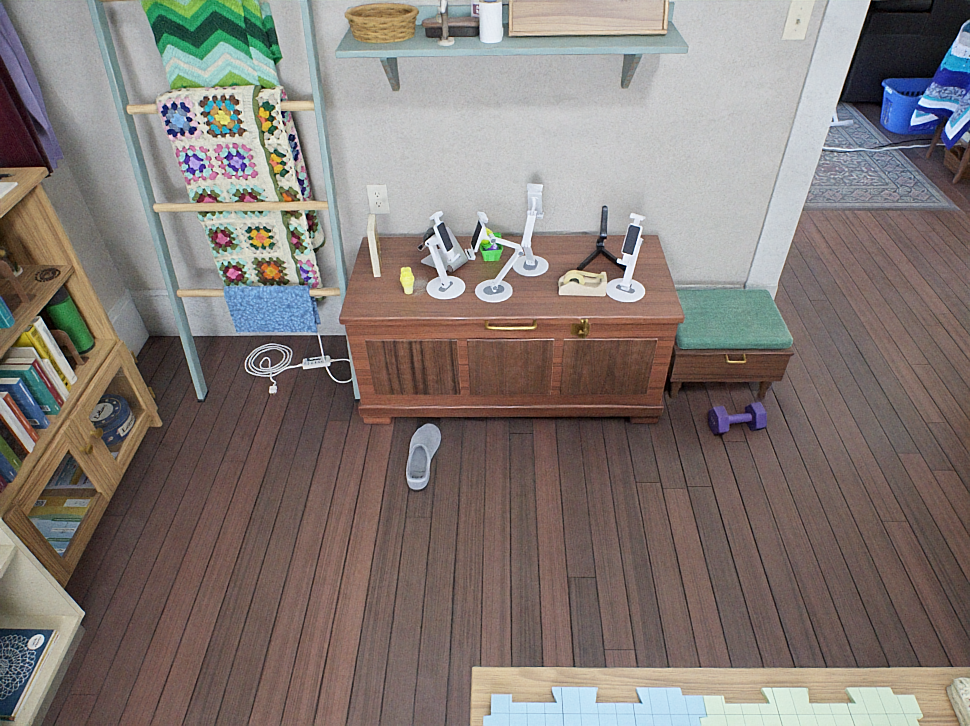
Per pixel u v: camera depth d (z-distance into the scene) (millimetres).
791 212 2343
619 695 954
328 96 2114
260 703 1677
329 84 2089
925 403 2411
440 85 2086
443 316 2041
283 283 2355
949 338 2679
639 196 2335
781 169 2234
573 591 1892
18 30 1987
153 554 2005
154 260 2551
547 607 1857
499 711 932
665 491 2145
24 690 1588
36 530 1718
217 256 2274
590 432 2340
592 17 1816
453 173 2288
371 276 2209
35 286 1841
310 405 2466
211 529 2069
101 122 2181
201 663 1756
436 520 2080
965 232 3276
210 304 2668
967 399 2422
